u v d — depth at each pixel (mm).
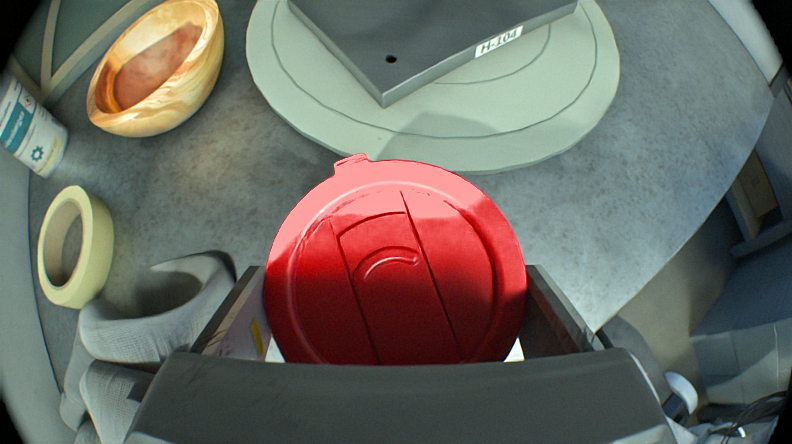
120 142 274
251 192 255
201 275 230
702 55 289
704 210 241
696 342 962
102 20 278
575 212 244
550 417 52
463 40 219
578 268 234
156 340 191
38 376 187
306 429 51
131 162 268
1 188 201
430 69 214
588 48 237
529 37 239
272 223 248
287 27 248
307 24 242
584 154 255
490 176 252
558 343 89
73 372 195
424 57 215
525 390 57
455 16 225
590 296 229
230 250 245
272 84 233
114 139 276
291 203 251
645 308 1043
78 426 187
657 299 1048
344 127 222
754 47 279
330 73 233
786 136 538
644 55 283
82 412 197
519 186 250
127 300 237
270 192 254
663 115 264
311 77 233
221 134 268
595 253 236
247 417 52
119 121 206
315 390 58
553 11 229
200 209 253
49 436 152
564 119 220
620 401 52
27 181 271
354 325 116
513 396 57
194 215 252
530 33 240
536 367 62
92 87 221
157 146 270
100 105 223
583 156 254
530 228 242
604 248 237
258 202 253
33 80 241
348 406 56
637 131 260
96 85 221
